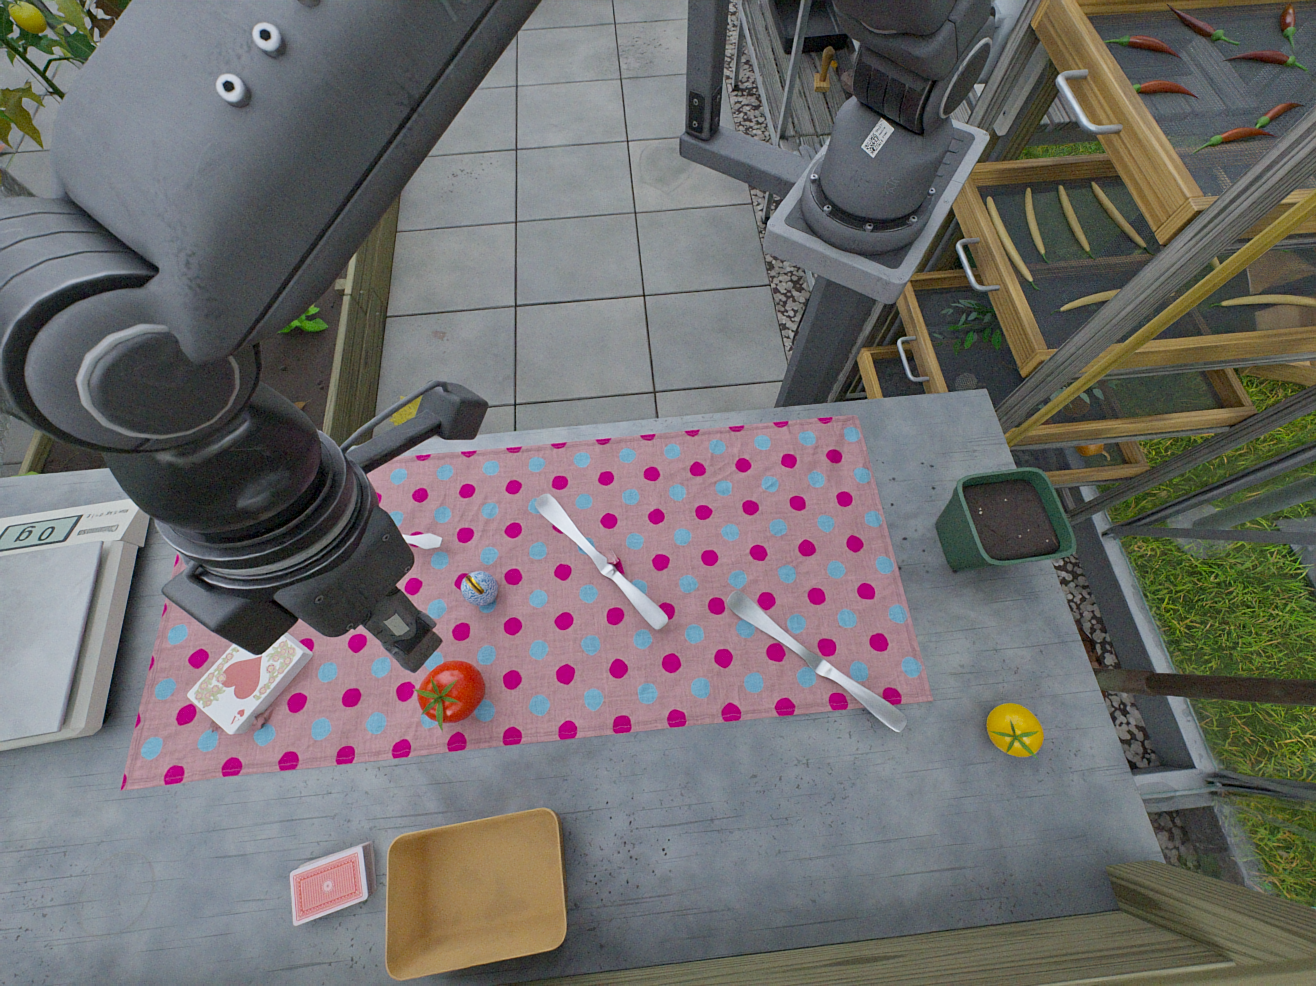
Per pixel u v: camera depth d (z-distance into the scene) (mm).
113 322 121
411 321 1756
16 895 460
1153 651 1259
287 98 119
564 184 1984
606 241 1877
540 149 2055
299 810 482
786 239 553
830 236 535
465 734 503
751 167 623
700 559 564
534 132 2092
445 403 265
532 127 2102
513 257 1855
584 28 2339
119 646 537
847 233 523
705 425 625
